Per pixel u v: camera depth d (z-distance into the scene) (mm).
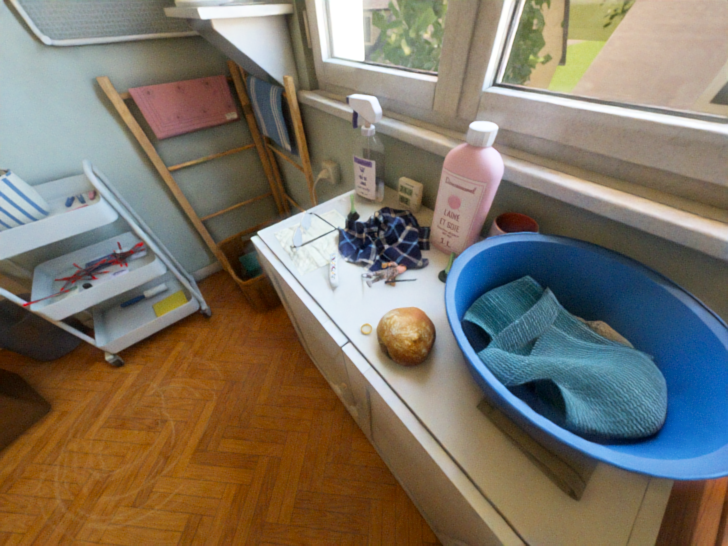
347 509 854
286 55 849
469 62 479
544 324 399
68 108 917
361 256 558
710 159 327
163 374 1187
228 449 979
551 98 432
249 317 1387
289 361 1210
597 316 432
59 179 996
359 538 808
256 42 783
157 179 1186
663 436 283
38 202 891
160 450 985
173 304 1324
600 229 441
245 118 1275
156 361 1231
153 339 1313
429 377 397
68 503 890
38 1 777
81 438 1022
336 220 687
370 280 497
